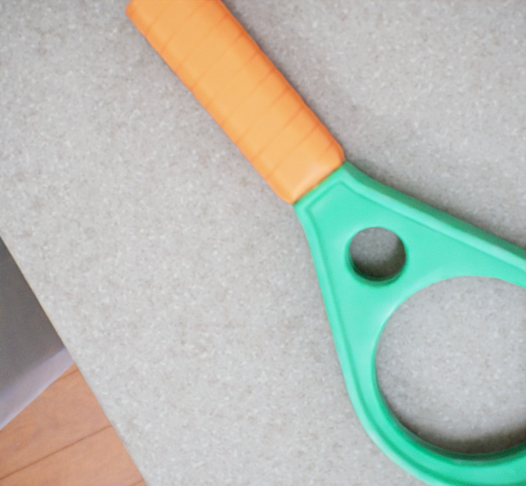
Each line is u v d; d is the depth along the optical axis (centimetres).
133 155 27.8
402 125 26.4
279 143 25.6
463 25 25.6
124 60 27.3
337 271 26.4
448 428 28.0
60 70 27.6
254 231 27.7
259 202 27.5
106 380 29.3
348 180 25.6
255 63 25.5
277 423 28.8
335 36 26.2
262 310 28.1
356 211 26.0
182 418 29.2
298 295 27.9
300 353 28.2
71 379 129.5
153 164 27.7
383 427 27.1
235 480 29.3
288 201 26.1
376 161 26.7
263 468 29.1
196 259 28.1
